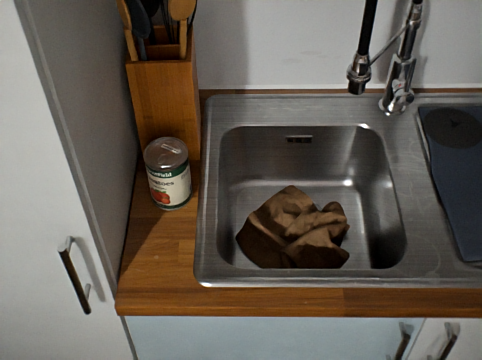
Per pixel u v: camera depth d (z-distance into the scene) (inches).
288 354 41.92
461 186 40.96
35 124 25.48
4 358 43.51
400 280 35.89
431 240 37.93
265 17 43.94
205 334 39.88
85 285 35.33
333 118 46.02
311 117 46.17
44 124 25.47
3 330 40.12
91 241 31.99
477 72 47.34
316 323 38.37
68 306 37.43
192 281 36.41
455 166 42.25
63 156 26.96
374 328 38.71
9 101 24.52
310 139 46.60
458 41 45.16
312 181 49.57
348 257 41.75
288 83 48.61
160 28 39.55
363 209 47.47
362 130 45.76
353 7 43.15
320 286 35.87
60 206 29.74
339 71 47.57
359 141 46.53
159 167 37.44
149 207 40.52
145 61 36.97
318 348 41.10
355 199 48.42
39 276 34.80
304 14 43.68
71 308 37.62
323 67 47.30
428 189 40.85
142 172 42.76
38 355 42.99
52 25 24.70
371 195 46.64
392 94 44.79
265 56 46.62
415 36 41.28
